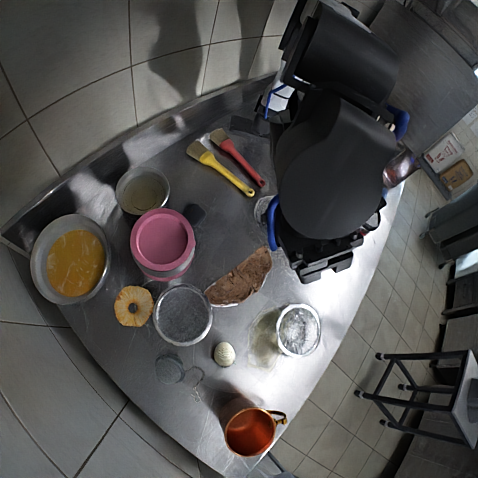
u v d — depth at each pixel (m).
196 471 0.300
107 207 0.449
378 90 0.119
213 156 0.551
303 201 0.110
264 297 0.471
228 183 0.555
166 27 0.293
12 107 0.188
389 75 0.110
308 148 0.093
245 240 0.509
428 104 0.861
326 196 0.106
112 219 0.443
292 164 0.098
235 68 0.537
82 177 0.378
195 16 0.312
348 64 0.112
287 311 0.440
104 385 0.333
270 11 0.421
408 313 1.655
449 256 1.878
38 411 0.142
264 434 0.309
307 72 0.129
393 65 0.106
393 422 1.042
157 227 0.405
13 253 0.331
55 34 0.168
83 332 0.347
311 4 0.199
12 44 0.132
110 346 0.354
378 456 1.096
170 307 0.402
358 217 0.111
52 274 0.342
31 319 0.261
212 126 0.619
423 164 2.765
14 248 0.343
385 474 1.034
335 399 1.225
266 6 0.396
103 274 0.343
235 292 0.447
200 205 0.512
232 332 0.427
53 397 0.183
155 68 0.355
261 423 0.338
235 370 0.399
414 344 1.554
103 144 0.399
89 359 0.363
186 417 0.341
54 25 0.157
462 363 0.721
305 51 0.115
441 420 0.979
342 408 1.209
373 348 1.437
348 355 1.368
